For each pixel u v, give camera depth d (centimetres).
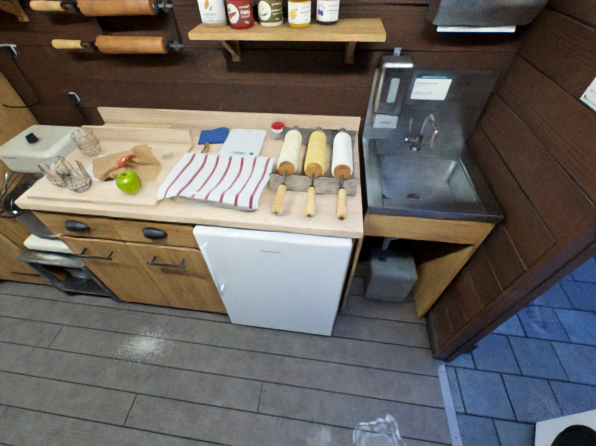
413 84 108.8
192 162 104.7
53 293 174.0
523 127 90.5
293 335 152.5
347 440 121.3
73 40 107.0
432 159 116.4
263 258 101.6
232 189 94.8
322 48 104.7
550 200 77.5
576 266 75.7
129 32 109.9
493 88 106.7
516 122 94.1
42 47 119.0
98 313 164.3
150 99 129.8
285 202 97.6
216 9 89.3
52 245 137.7
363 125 124.8
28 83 132.4
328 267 100.0
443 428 123.2
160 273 130.0
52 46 118.3
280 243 93.5
